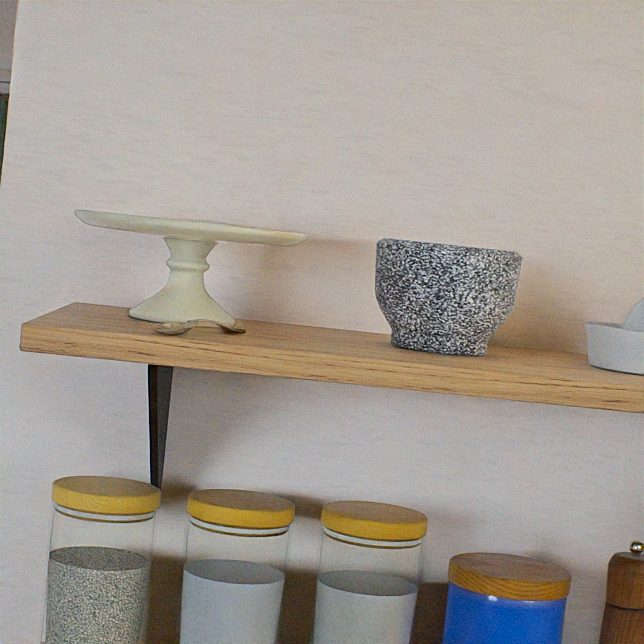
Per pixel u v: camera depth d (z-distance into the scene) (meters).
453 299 1.249
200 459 1.466
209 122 1.444
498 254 1.256
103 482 1.381
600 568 1.489
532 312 1.468
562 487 1.481
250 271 1.455
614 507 1.485
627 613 1.351
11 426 1.457
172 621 1.476
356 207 1.455
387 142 1.451
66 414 1.458
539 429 1.477
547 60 1.452
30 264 1.447
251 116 1.445
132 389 1.459
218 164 1.447
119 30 1.435
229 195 1.449
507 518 1.482
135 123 1.441
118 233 1.448
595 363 1.301
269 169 1.449
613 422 1.479
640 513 1.486
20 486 1.462
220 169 1.447
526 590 1.334
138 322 1.271
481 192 1.458
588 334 1.311
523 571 1.374
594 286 1.469
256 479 1.470
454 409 1.472
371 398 1.468
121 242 1.449
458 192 1.457
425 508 1.478
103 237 1.448
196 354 1.148
